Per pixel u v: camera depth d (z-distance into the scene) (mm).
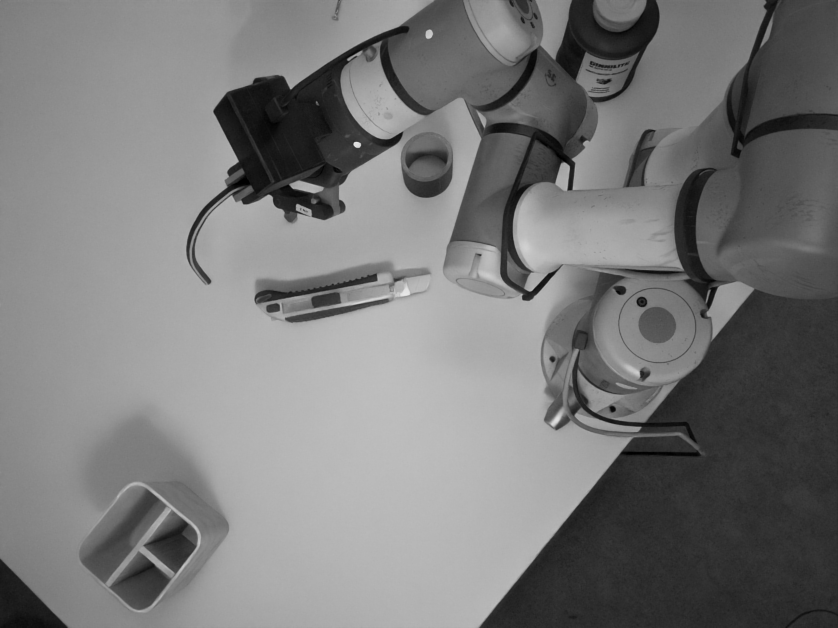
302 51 843
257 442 764
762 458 1607
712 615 1552
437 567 735
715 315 771
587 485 744
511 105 514
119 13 860
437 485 749
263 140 483
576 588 1571
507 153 518
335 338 781
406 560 737
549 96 520
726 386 1638
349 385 771
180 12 858
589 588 1570
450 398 765
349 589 734
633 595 1565
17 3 867
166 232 809
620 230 435
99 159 827
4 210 820
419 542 740
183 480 759
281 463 759
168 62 846
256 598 735
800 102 364
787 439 1613
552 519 739
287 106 478
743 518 1586
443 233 798
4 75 850
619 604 1562
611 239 441
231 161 822
